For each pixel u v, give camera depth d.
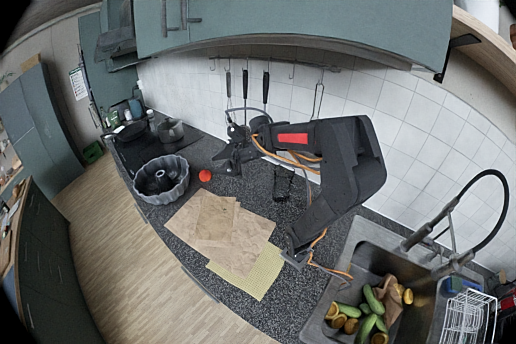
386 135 0.446
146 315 0.760
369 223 0.567
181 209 0.590
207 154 0.869
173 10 0.236
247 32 0.201
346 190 0.176
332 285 0.400
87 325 0.362
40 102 0.728
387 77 0.352
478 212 0.279
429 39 0.082
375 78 0.377
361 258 0.570
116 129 1.100
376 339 0.318
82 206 1.387
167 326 0.744
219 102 0.826
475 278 0.242
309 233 0.317
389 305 0.380
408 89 0.330
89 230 1.177
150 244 1.259
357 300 0.483
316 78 0.487
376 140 0.198
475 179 0.209
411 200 0.484
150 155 0.838
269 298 0.378
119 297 0.791
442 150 0.335
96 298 0.680
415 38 0.093
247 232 0.539
